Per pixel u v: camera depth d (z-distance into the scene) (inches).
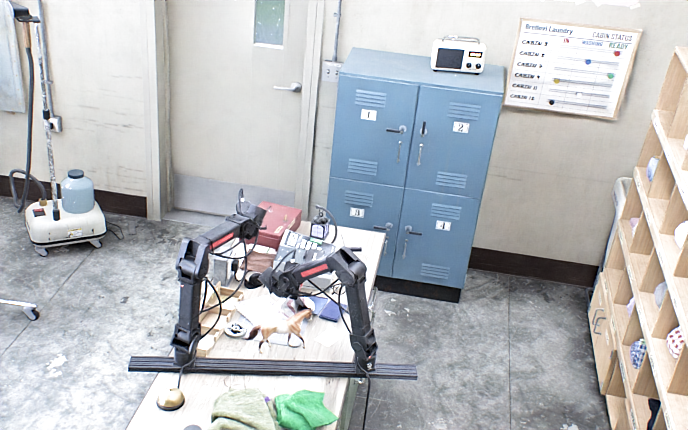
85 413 151.92
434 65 170.07
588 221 192.63
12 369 160.64
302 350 115.86
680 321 123.00
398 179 175.49
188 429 87.30
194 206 215.48
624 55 172.62
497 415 159.77
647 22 169.40
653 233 144.70
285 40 189.49
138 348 168.28
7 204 213.07
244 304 123.49
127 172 206.65
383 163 174.23
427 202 177.03
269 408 104.30
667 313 135.10
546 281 201.62
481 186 173.14
